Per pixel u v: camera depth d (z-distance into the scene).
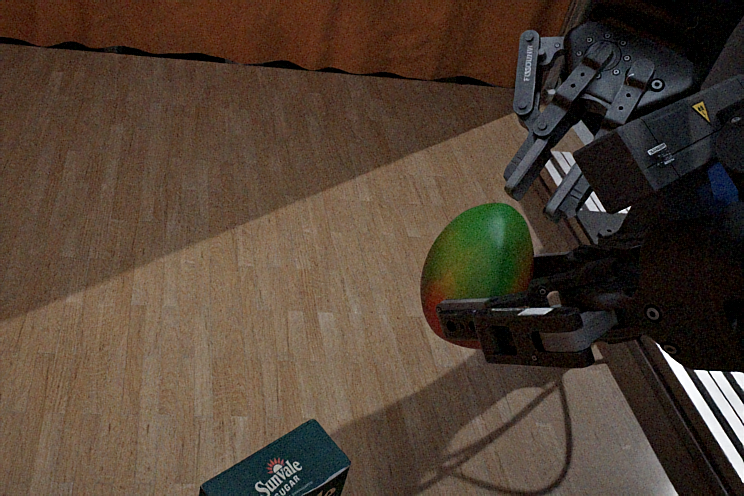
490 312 0.381
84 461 0.641
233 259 0.868
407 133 1.146
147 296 0.803
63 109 1.068
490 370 0.787
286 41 1.263
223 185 0.978
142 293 0.806
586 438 0.734
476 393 0.760
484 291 0.430
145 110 1.096
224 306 0.807
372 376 0.759
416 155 1.100
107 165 0.978
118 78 1.158
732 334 0.316
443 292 0.442
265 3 1.200
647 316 0.342
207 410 0.699
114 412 0.684
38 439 0.652
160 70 1.196
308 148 1.075
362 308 0.834
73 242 0.854
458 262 0.440
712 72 0.804
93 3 1.180
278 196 0.975
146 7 1.196
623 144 0.307
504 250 0.432
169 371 0.729
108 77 1.156
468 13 1.251
